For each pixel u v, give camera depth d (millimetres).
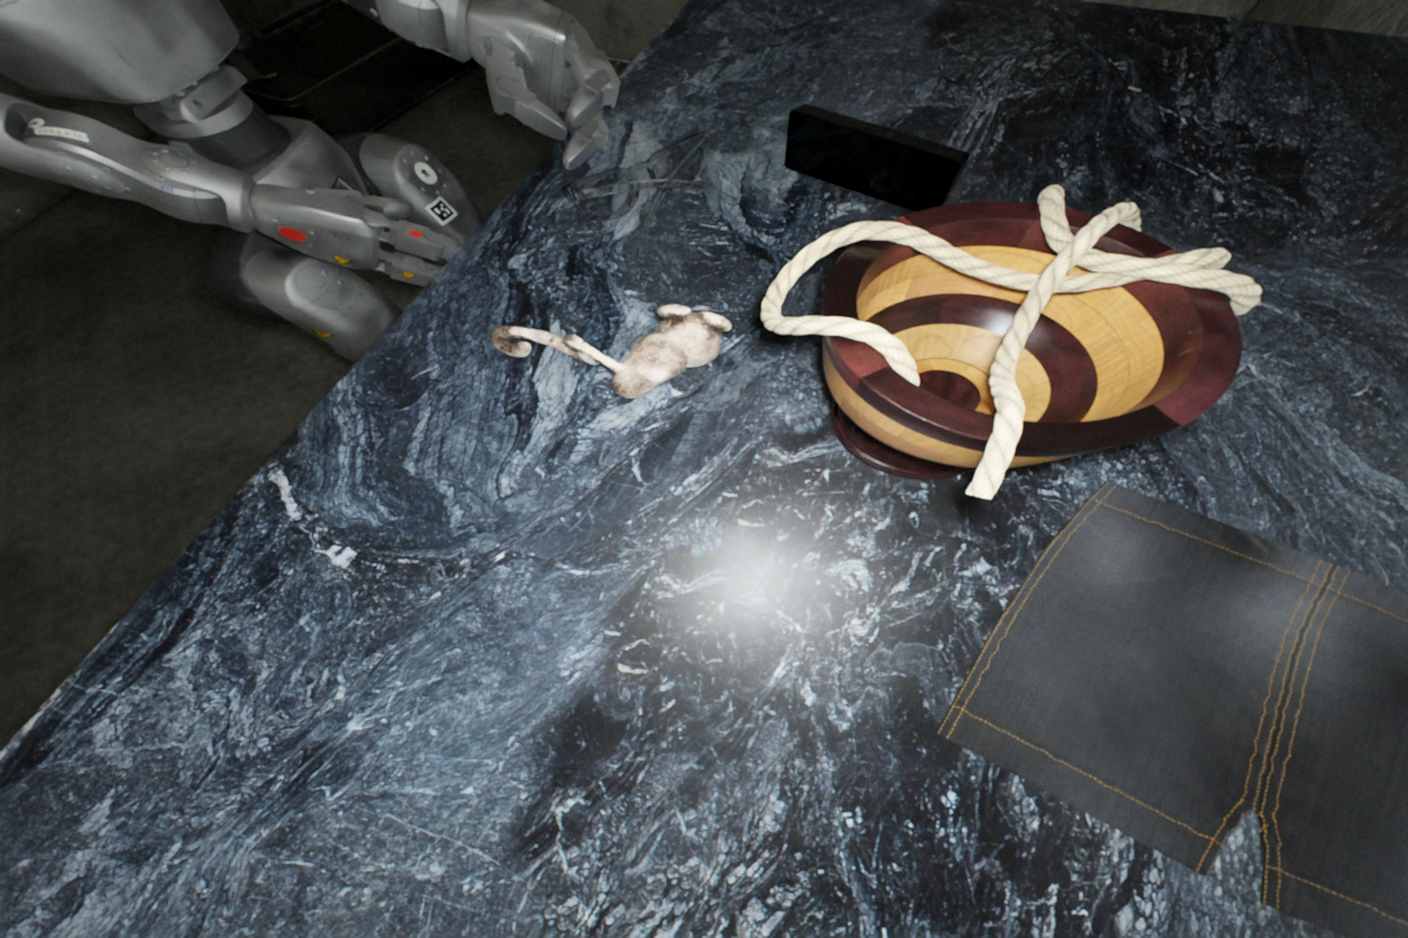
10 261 1423
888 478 337
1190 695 278
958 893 246
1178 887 245
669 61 542
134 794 269
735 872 251
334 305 504
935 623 298
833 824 258
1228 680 281
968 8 576
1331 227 425
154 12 334
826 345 227
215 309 1337
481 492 338
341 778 270
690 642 296
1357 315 387
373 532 327
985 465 185
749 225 438
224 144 416
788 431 353
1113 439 191
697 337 335
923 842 254
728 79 527
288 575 316
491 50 388
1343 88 504
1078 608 298
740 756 271
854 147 413
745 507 330
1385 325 382
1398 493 327
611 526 326
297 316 492
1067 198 445
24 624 1005
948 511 327
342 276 507
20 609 1017
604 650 295
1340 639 287
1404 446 340
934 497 331
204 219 399
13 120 340
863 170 428
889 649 293
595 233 437
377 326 546
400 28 379
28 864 257
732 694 284
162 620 306
